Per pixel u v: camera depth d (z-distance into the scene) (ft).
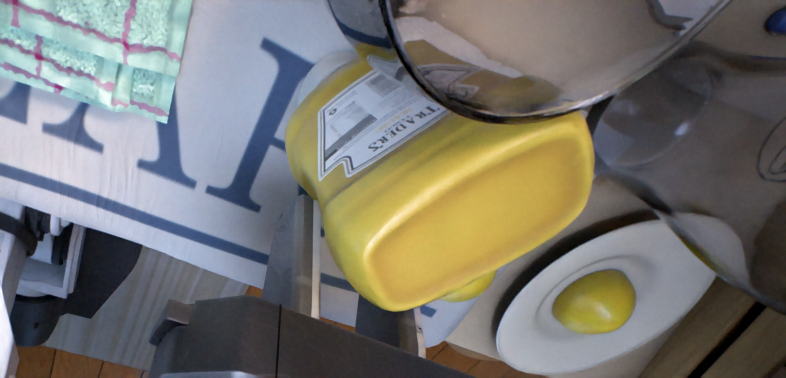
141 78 0.714
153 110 0.749
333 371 0.383
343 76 0.600
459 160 0.374
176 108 0.761
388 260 0.426
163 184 0.852
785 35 0.730
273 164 0.841
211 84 0.737
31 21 0.622
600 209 0.962
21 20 0.620
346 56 0.668
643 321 1.155
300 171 0.609
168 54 0.675
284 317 0.381
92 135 0.784
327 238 0.484
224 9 0.665
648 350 1.320
